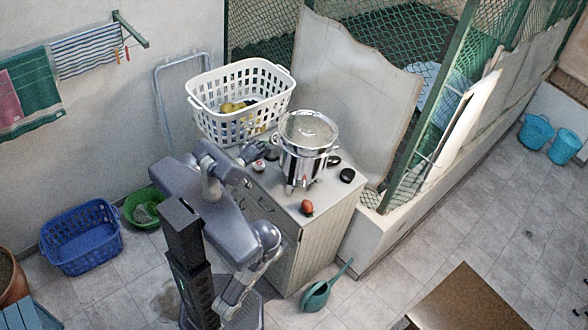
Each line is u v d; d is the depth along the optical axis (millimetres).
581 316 2424
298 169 1628
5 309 1500
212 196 1195
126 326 2011
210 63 2467
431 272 2620
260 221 1212
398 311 2367
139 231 2517
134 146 2414
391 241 2505
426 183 1867
